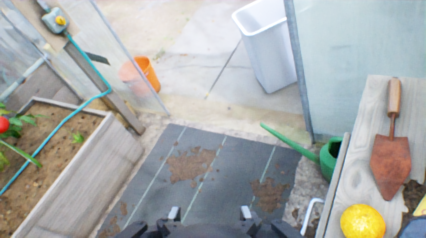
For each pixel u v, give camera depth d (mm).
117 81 2671
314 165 1556
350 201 606
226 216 1533
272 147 1705
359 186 619
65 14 1520
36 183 1605
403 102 708
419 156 618
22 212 1514
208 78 2284
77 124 1843
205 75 2319
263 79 1881
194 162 1814
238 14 1802
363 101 746
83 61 1661
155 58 2709
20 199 1579
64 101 2515
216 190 1647
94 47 3250
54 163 1682
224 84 2181
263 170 1631
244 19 1835
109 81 2714
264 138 1765
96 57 1996
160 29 3025
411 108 692
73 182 1595
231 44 2467
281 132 1753
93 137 1657
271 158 1662
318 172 1525
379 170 613
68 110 1976
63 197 1558
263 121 1848
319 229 624
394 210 570
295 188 1510
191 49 2612
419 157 617
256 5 1799
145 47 2893
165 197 1726
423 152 620
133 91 2305
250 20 1850
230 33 2573
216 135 1897
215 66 2350
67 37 1548
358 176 632
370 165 621
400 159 616
